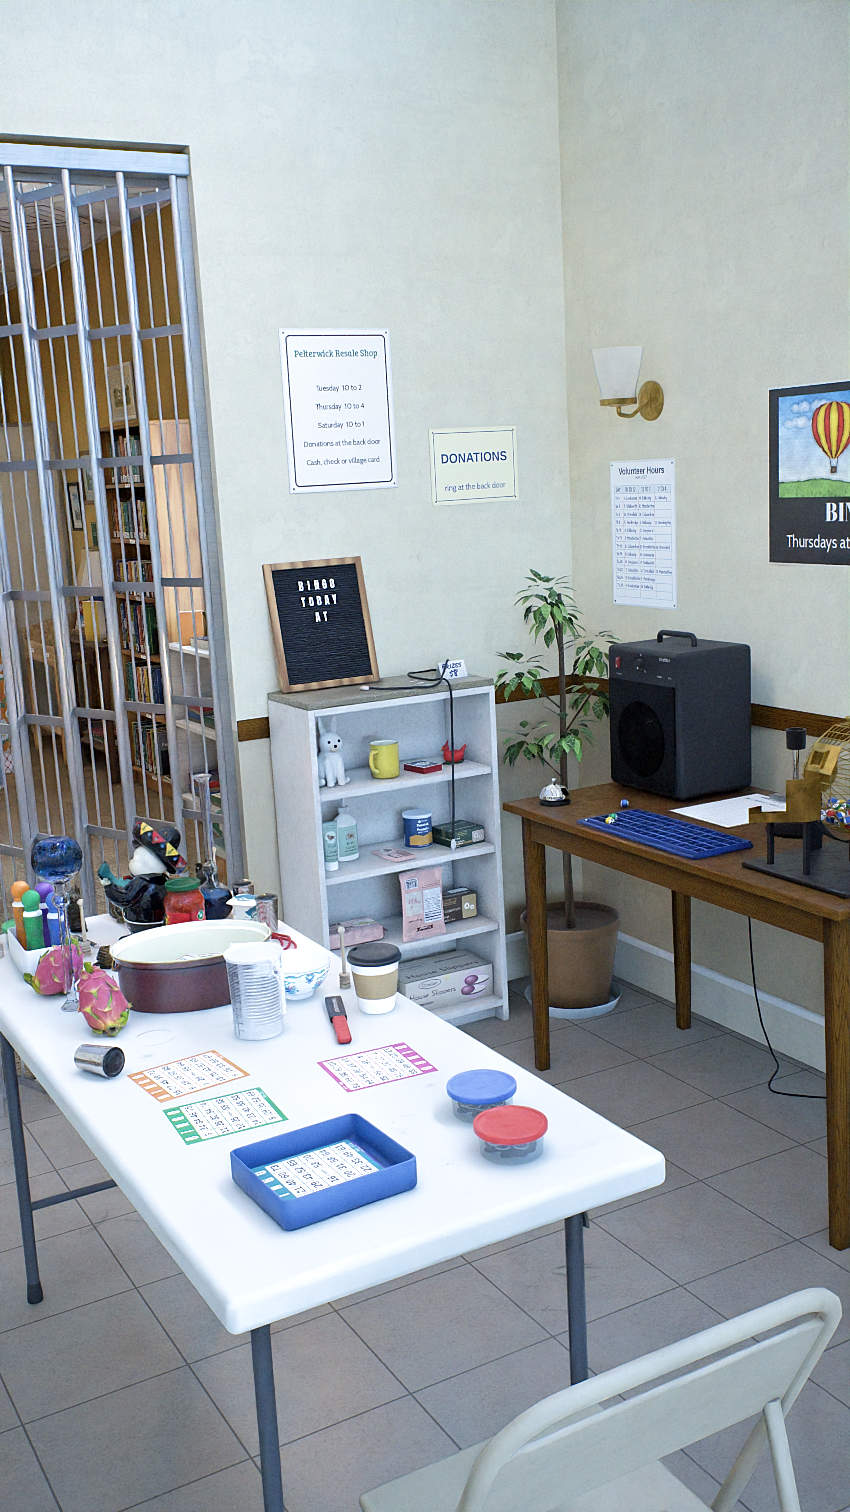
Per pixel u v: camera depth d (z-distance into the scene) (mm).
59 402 9098
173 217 3602
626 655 3762
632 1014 4247
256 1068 2166
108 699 7838
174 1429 2511
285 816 4029
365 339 4026
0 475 9112
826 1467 2335
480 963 4260
